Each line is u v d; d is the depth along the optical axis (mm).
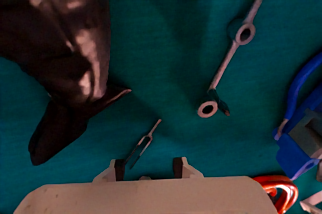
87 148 287
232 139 358
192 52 231
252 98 303
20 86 209
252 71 270
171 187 173
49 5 110
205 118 306
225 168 416
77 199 160
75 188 170
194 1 197
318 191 653
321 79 313
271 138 386
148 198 161
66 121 198
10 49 124
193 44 225
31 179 300
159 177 379
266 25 232
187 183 178
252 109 319
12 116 228
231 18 217
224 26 220
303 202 662
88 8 125
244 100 302
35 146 191
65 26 119
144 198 161
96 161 309
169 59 230
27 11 107
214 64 249
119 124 273
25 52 124
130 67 225
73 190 168
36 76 148
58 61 139
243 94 293
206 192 168
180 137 320
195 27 213
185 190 170
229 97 290
